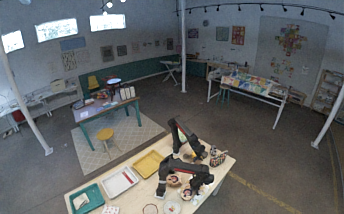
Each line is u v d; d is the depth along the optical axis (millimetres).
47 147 2219
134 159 1288
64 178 1790
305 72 3210
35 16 2539
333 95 2474
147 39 5788
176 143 1240
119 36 4866
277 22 3297
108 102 2560
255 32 4094
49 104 3807
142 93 4820
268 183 1601
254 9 3703
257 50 4301
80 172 1940
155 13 5472
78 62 4180
